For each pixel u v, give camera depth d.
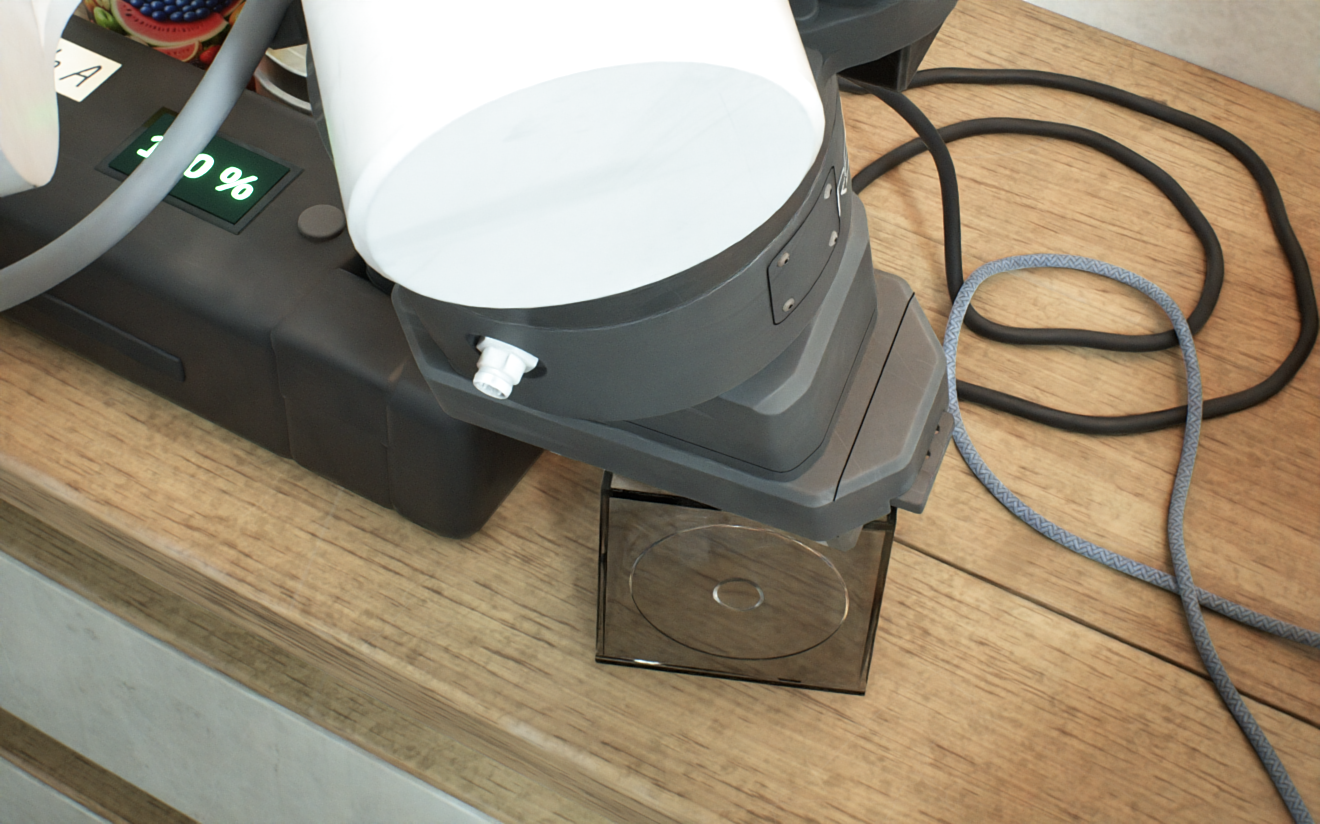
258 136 0.703
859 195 0.788
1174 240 0.780
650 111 0.293
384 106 0.289
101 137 0.699
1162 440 0.714
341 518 0.677
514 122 0.287
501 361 0.401
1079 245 0.776
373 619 0.651
